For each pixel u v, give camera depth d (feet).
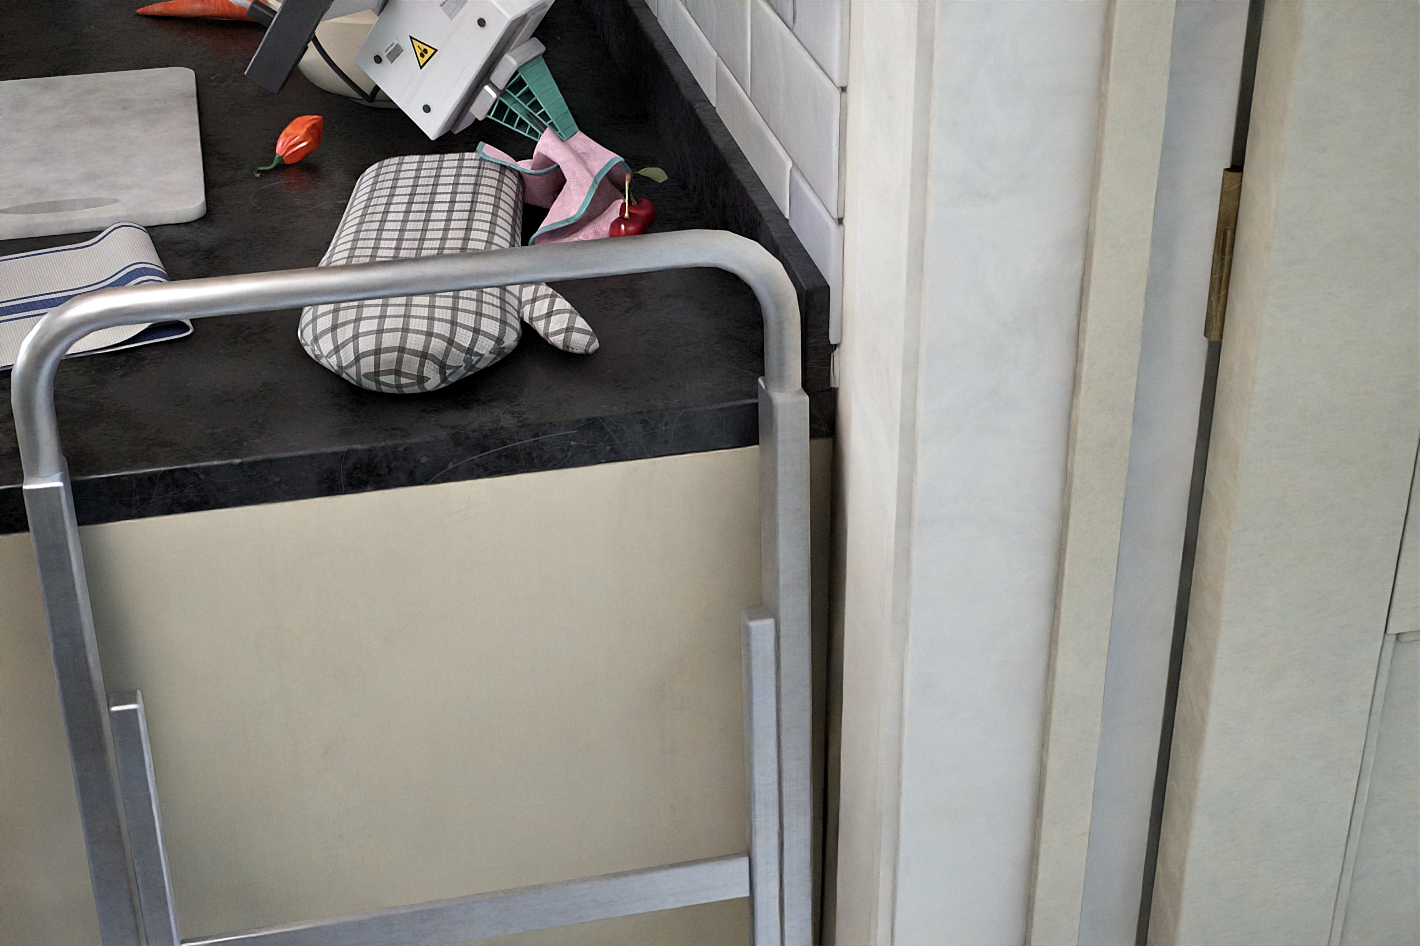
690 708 4.630
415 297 4.377
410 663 4.416
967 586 4.005
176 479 4.096
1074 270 3.724
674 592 4.474
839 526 4.453
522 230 5.005
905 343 3.743
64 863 4.467
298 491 4.166
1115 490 3.923
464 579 4.346
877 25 3.580
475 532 4.298
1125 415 3.847
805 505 4.262
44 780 4.358
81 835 4.442
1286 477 3.855
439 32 4.856
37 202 5.073
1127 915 4.517
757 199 4.569
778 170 4.497
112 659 4.256
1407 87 3.519
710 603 4.508
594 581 4.417
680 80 5.187
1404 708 4.255
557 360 4.445
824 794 4.870
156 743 4.374
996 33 3.475
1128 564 4.064
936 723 4.149
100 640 4.229
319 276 3.903
